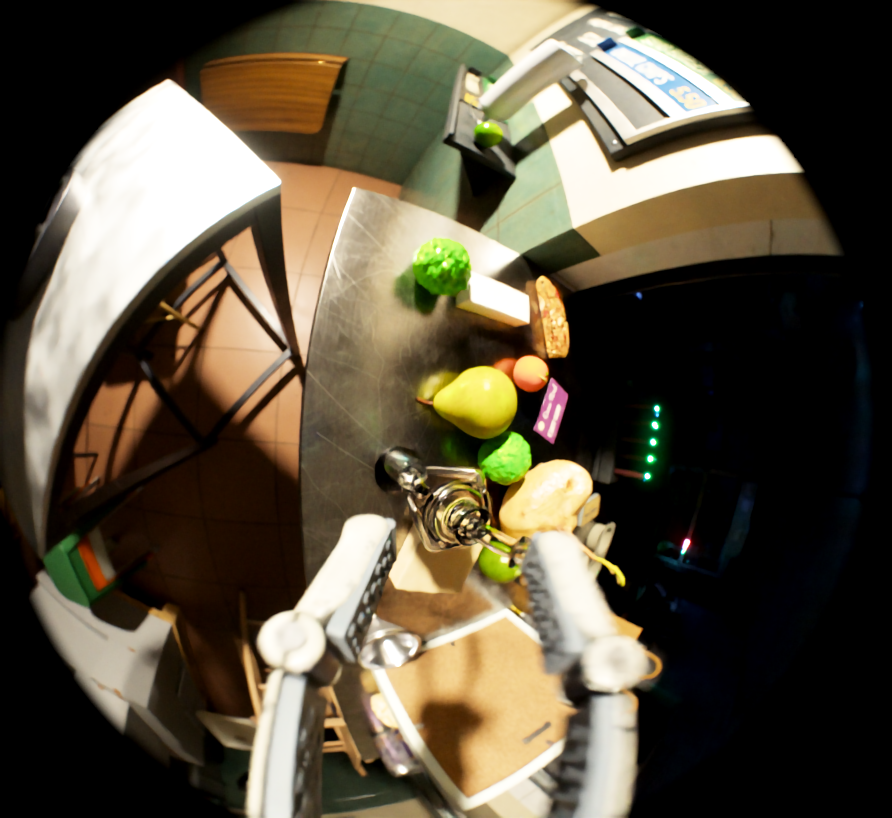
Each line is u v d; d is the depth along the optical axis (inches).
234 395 34.12
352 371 8.47
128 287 3.18
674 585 121.49
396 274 8.87
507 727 5.02
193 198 3.69
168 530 26.93
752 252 3.23
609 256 9.87
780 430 62.52
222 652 28.91
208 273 25.05
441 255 7.43
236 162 4.07
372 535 2.18
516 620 12.62
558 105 6.52
